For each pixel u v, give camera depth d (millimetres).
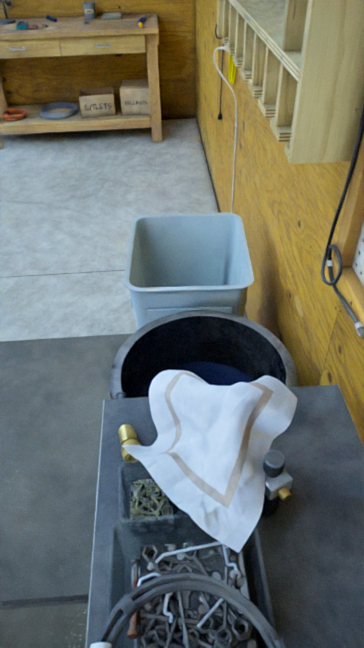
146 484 808
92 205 3435
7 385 2167
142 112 4226
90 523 1679
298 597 708
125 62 4354
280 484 723
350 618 686
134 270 1703
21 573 1560
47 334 2427
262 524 791
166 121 4677
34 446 1921
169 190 3581
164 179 3722
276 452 722
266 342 1382
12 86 4427
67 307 2584
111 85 4477
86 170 3880
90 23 3844
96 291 2683
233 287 1513
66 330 2446
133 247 1715
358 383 1061
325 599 705
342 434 919
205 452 790
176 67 4409
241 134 2311
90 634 679
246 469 714
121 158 4041
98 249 3003
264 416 725
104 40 3711
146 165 3923
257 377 1489
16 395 2121
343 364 1145
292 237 1523
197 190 3569
